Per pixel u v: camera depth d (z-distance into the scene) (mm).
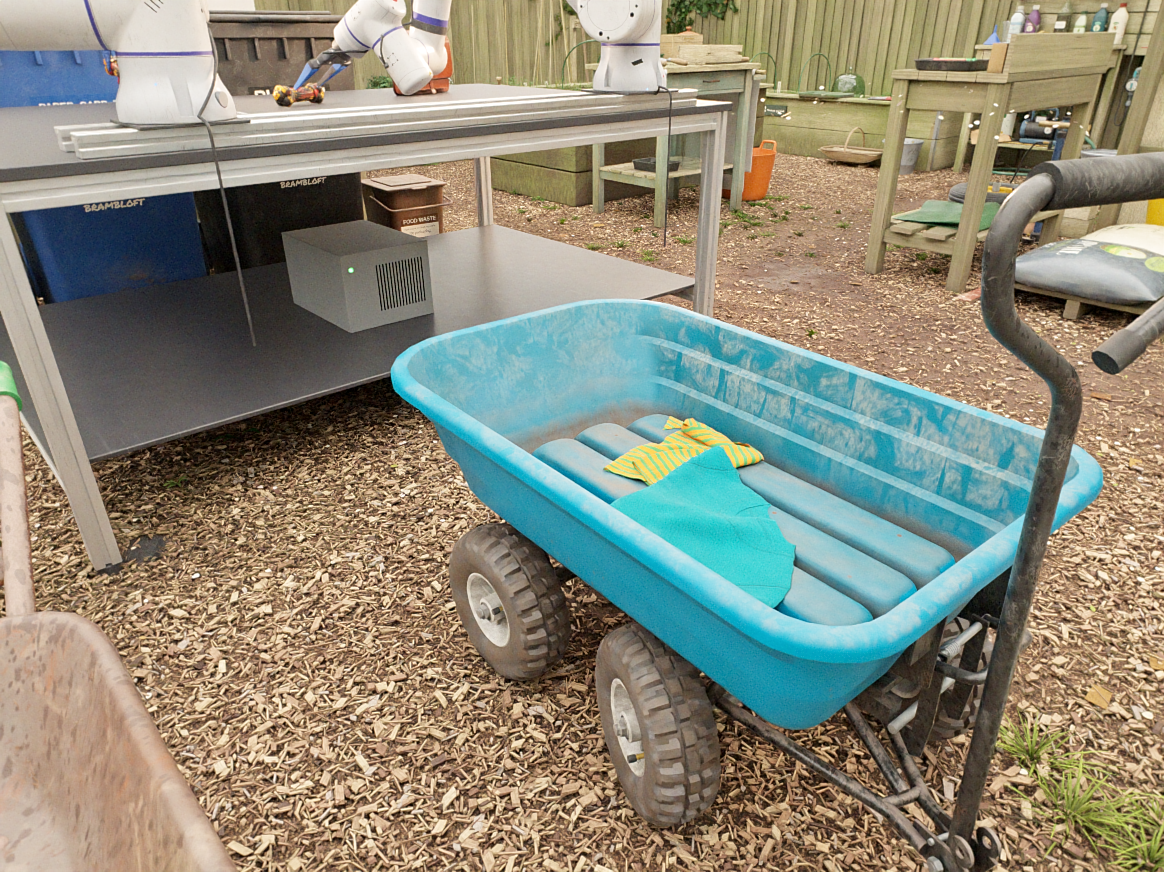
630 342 1548
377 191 3371
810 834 1077
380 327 2229
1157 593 1529
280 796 1136
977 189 3097
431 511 1806
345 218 3159
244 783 1149
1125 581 1586
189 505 1847
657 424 1428
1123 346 624
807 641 694
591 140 2050
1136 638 1424
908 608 727
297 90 2269
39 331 1381
